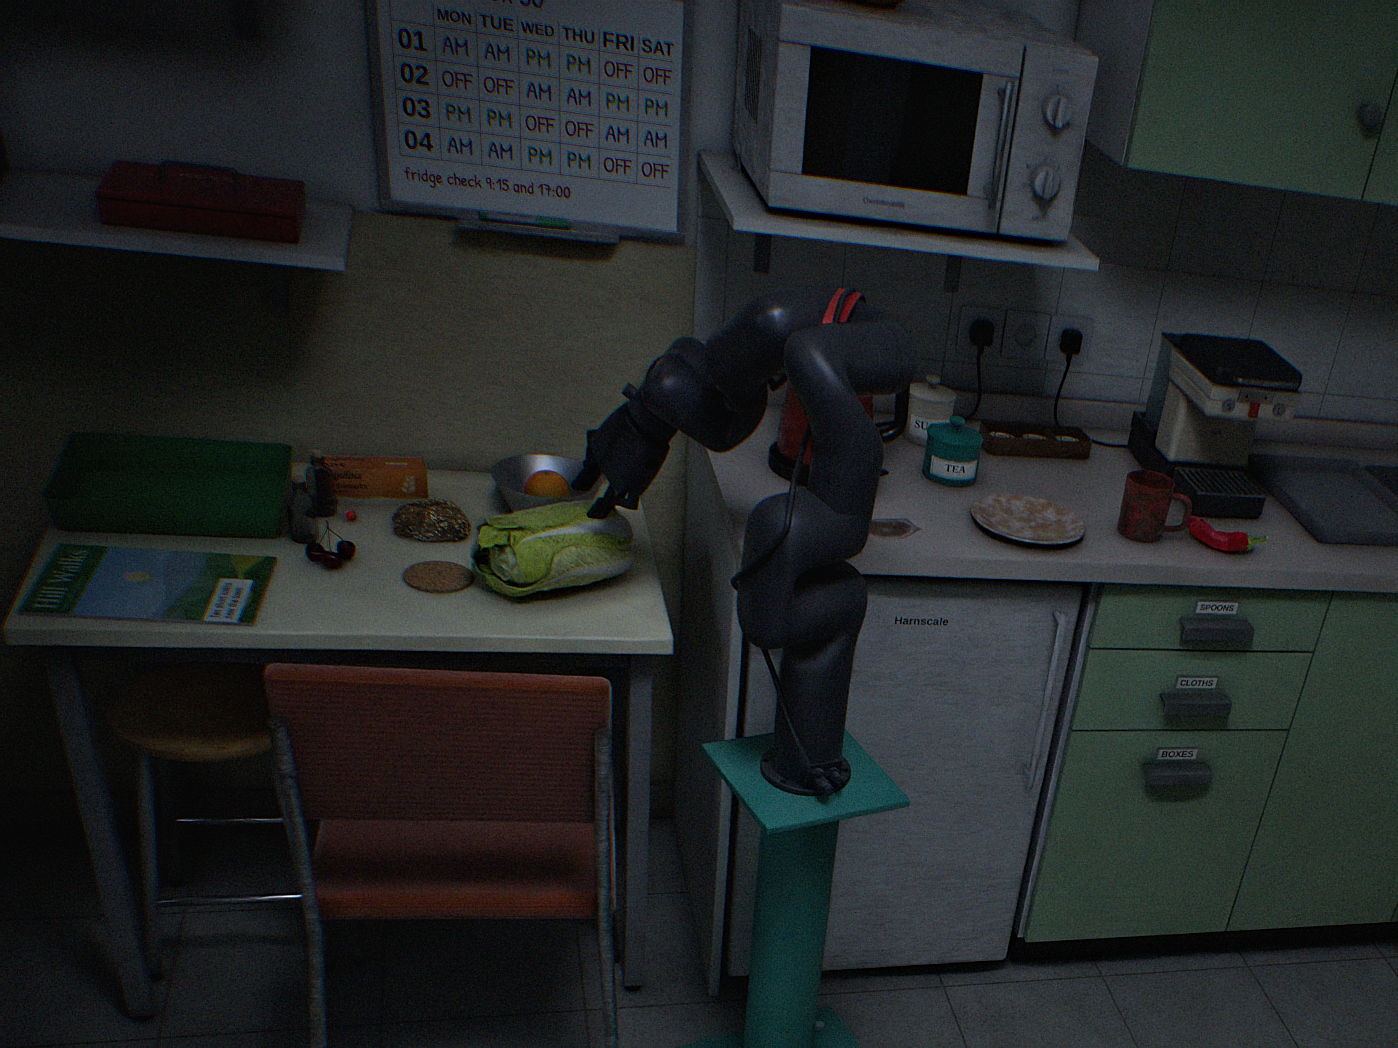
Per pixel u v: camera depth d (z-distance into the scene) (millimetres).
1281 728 2728
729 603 2297
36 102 2109
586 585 2338
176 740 2289
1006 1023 2819
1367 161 2405
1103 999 2929
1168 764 2696
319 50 2171
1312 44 2267
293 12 2135
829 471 1778
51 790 2717
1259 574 2481
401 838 2200
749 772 2059
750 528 1797
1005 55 2104
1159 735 2651
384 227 2332
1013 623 2438
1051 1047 2788
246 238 2076
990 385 2786
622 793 3073
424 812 1974
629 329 2534
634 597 2335
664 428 2098
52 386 2327
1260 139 2331
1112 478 2688
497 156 2310
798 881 2132
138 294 2287
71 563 2100
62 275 2242
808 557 1795
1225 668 2604
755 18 2158
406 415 2510
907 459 2579
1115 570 2391
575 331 2510
